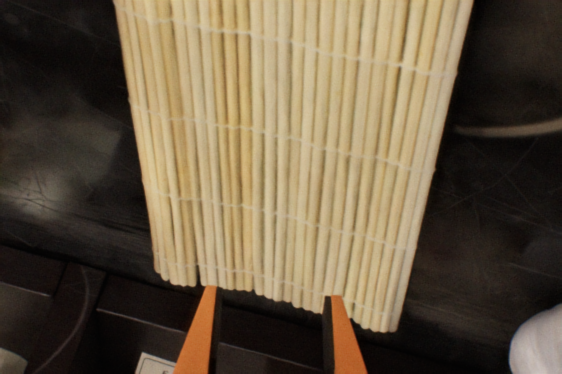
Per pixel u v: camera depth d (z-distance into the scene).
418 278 0.447
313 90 0.351
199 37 0.344
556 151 0.357
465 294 0.448
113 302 0.508
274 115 0.369
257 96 0.362
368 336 0.502
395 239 0.409
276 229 0.432
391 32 0.319
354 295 0.456
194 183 0.416
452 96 0.348
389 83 0.338
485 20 0.317
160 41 0.347
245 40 0.341
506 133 0.356
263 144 0.387
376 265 0.429
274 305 0.502
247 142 0.388
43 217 0.491
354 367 0.271
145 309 0.507
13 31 0.382
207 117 0.379
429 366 0.500
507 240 0.407
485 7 0.313
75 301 0.506
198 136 0.390
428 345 0.494
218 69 0.355
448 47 0.318
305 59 0.340
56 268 0.517
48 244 0.512
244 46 0.343
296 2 0.318
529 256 0.412
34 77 0.402
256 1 0.323
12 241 0.520
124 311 0.506
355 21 0.317
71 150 0.437
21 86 0.409
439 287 0.449
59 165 0.449
